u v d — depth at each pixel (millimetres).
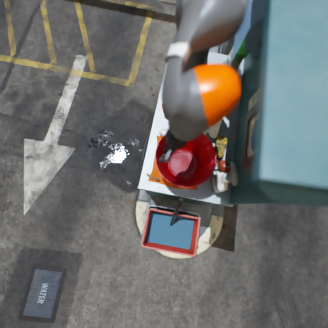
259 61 889
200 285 1654
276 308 1648
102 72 2114
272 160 274
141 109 2033
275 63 318
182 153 958
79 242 1676
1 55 2085
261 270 1715
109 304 1575
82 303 1565
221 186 811
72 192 1777
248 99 935
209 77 355
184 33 350
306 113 285
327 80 294
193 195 916
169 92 369
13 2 2272
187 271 1674
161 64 2191
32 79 2038
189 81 359
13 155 1823
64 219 1714
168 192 911
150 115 2023
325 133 272
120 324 1546
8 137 1863
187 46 344
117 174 1843
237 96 367
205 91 353
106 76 2105
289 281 1708
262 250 1758
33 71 2062
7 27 2180
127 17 2325
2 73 2032
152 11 2376
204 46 384
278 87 305
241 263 1719
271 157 275
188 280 1657
